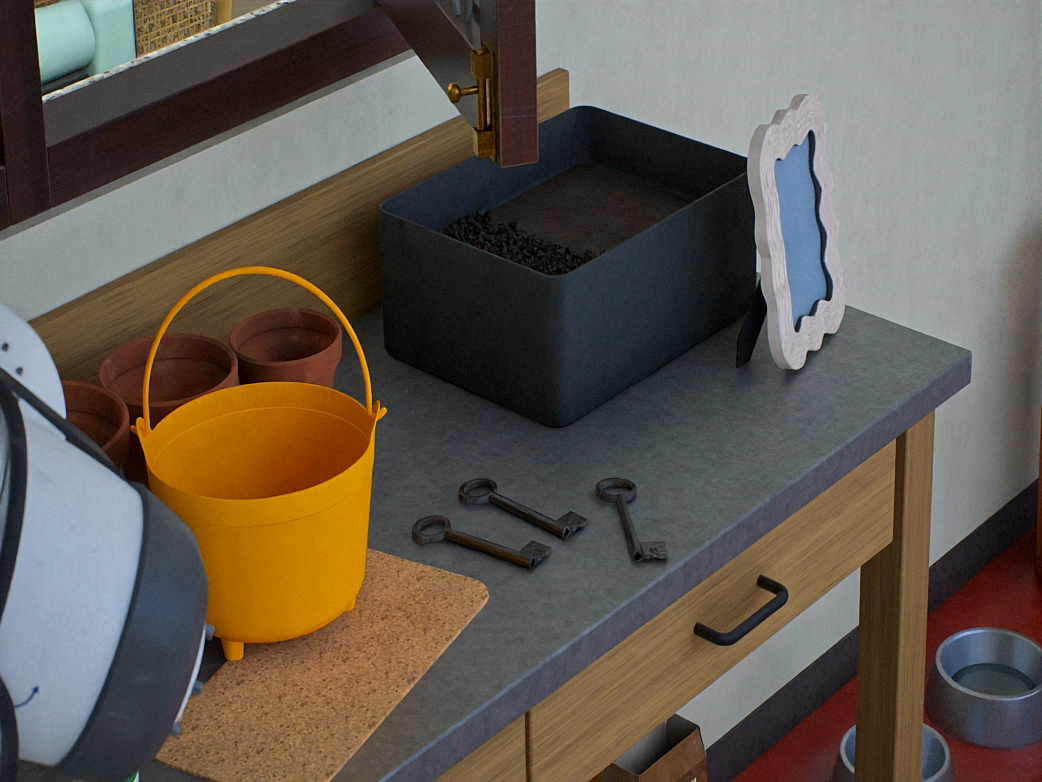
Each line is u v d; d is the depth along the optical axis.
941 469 3.743
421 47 2.464
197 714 2.028
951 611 3.804
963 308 3.692
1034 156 3.762
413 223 2.486
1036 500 3.996
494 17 2.196
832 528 2.457
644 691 2.261
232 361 2.279
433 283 2.486
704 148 2.638
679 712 3.327
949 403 3.719
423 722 2.013
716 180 2.638
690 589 2.230
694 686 2.324
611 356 2.453
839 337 2.574
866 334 2.578
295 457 2.203
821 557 2.452
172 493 2.036
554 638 2.112
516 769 2.143
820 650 3.578
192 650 1.020
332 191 2.577
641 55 2.964
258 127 2.504
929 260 3.586
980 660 3.641
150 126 2.414
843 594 3.596
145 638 1.002
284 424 2.198
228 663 2.090
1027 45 3.675
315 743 1.989
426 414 2.458
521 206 2.665
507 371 2.443
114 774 1.025
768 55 3.167
